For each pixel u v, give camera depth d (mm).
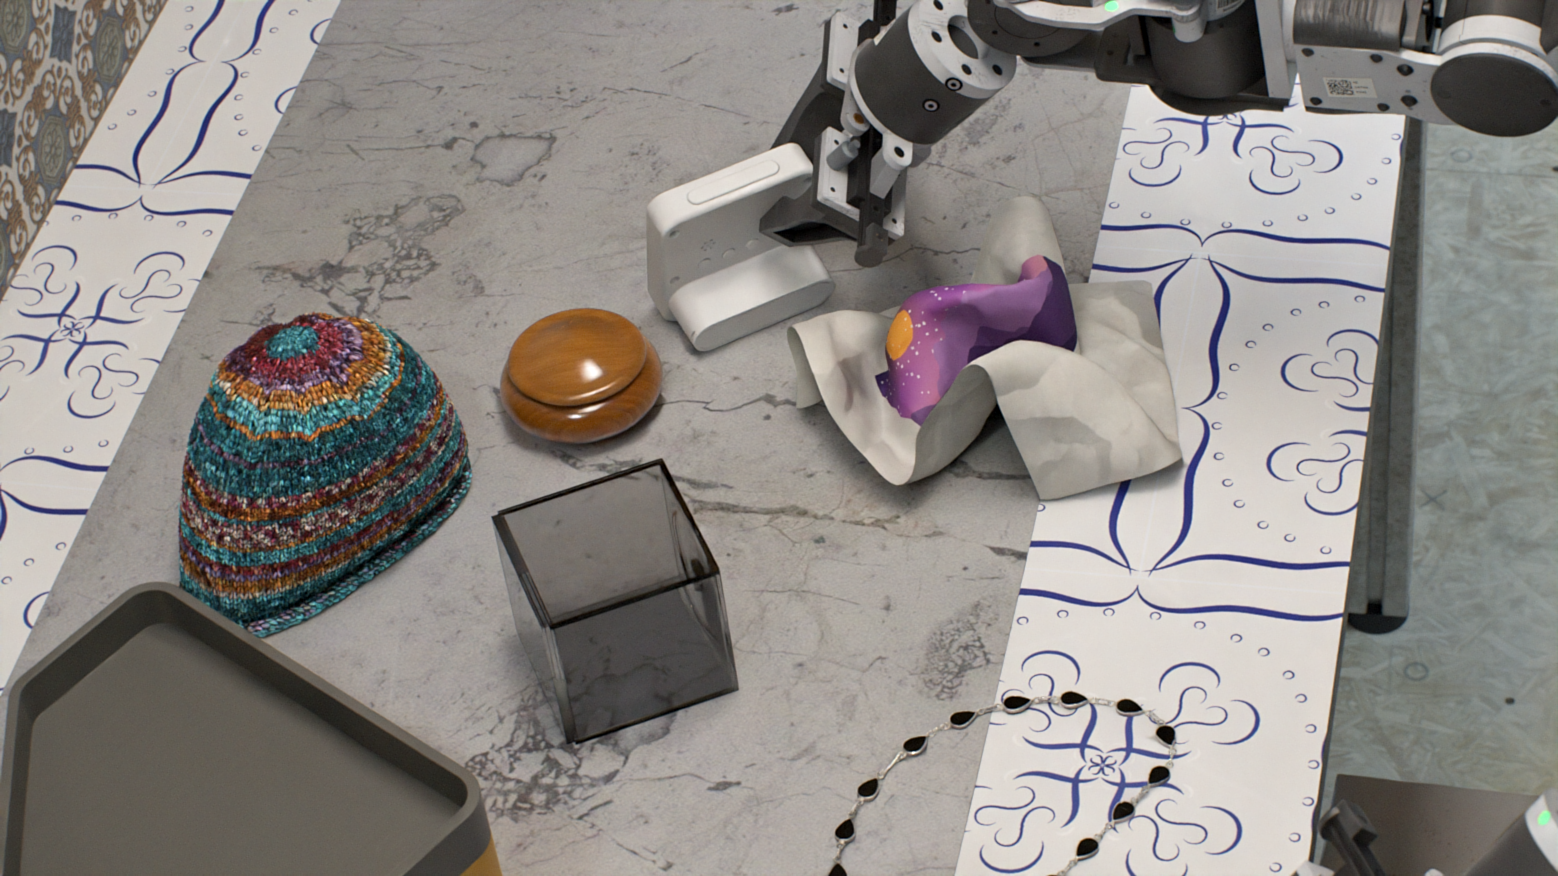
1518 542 2621
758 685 1516
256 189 1807
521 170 1796
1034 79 1810
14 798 1319
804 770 1478
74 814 1329
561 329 1640
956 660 1515
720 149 1792
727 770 1482
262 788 1331
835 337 1615
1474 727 2491
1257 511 1565
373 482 1542
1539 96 1439
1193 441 1602
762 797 1469
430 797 1319
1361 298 1663
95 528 1630
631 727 1505
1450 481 2676
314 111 1852
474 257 1748
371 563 1584
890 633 1531
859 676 1514
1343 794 1847
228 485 1524
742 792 1472
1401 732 2495
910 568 1559
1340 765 2478
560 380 1619
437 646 1552
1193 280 1684
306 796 1326
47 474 1663
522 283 1729
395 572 1589
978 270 1657
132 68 1901
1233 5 1493
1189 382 1632
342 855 1302
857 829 1451
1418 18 1453
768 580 1562
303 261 1760
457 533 1604
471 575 1583
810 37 1855
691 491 1609
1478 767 2463
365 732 1334
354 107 1850
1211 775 1454
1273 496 1571
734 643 1536
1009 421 1551
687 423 1643
